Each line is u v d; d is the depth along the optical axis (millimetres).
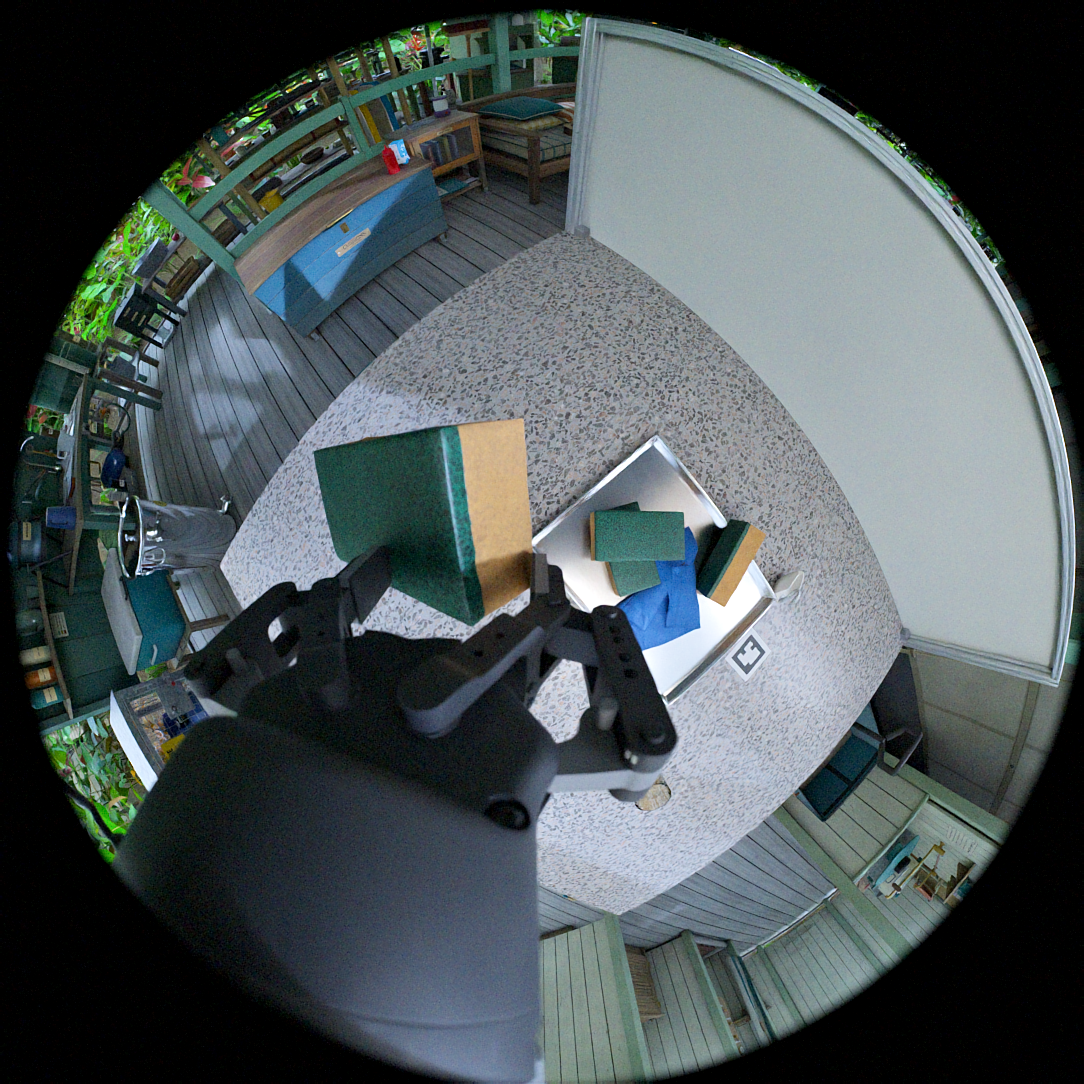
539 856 602
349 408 585
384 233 1041
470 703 68
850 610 610
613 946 1011
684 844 609
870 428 424
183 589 1317
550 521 595
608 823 604
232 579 582
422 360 587
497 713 68
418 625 592
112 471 842
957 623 391
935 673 707
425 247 1328
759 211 272
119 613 652
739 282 436
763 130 127
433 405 589
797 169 155
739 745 607
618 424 595
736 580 512
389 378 586
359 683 70
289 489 584
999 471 177
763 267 367
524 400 592
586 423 594
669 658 601
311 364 1346
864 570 610
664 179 326
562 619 106
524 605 596
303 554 586
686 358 597
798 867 1421
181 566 937
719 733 606
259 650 80
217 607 1326
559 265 590
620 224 499
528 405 592
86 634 503
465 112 684
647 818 605
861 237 176
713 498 600
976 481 236
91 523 530
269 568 585
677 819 607
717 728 605
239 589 583
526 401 592
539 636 93
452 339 588
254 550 583
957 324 133
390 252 1181
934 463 317
